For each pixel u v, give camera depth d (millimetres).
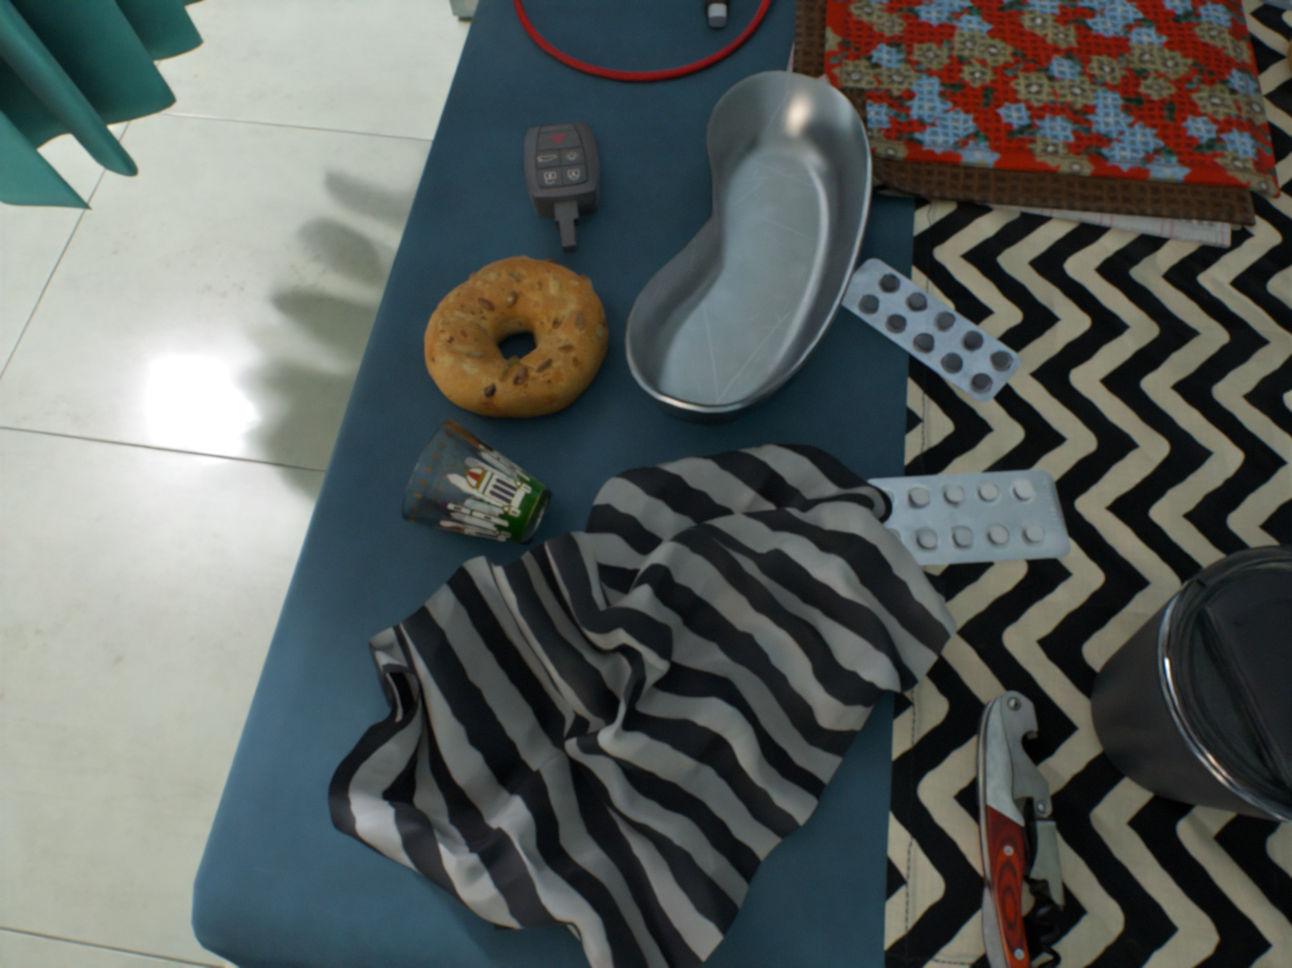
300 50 1509
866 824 346
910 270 450
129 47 966
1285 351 425
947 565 386
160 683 1080
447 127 501
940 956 326
